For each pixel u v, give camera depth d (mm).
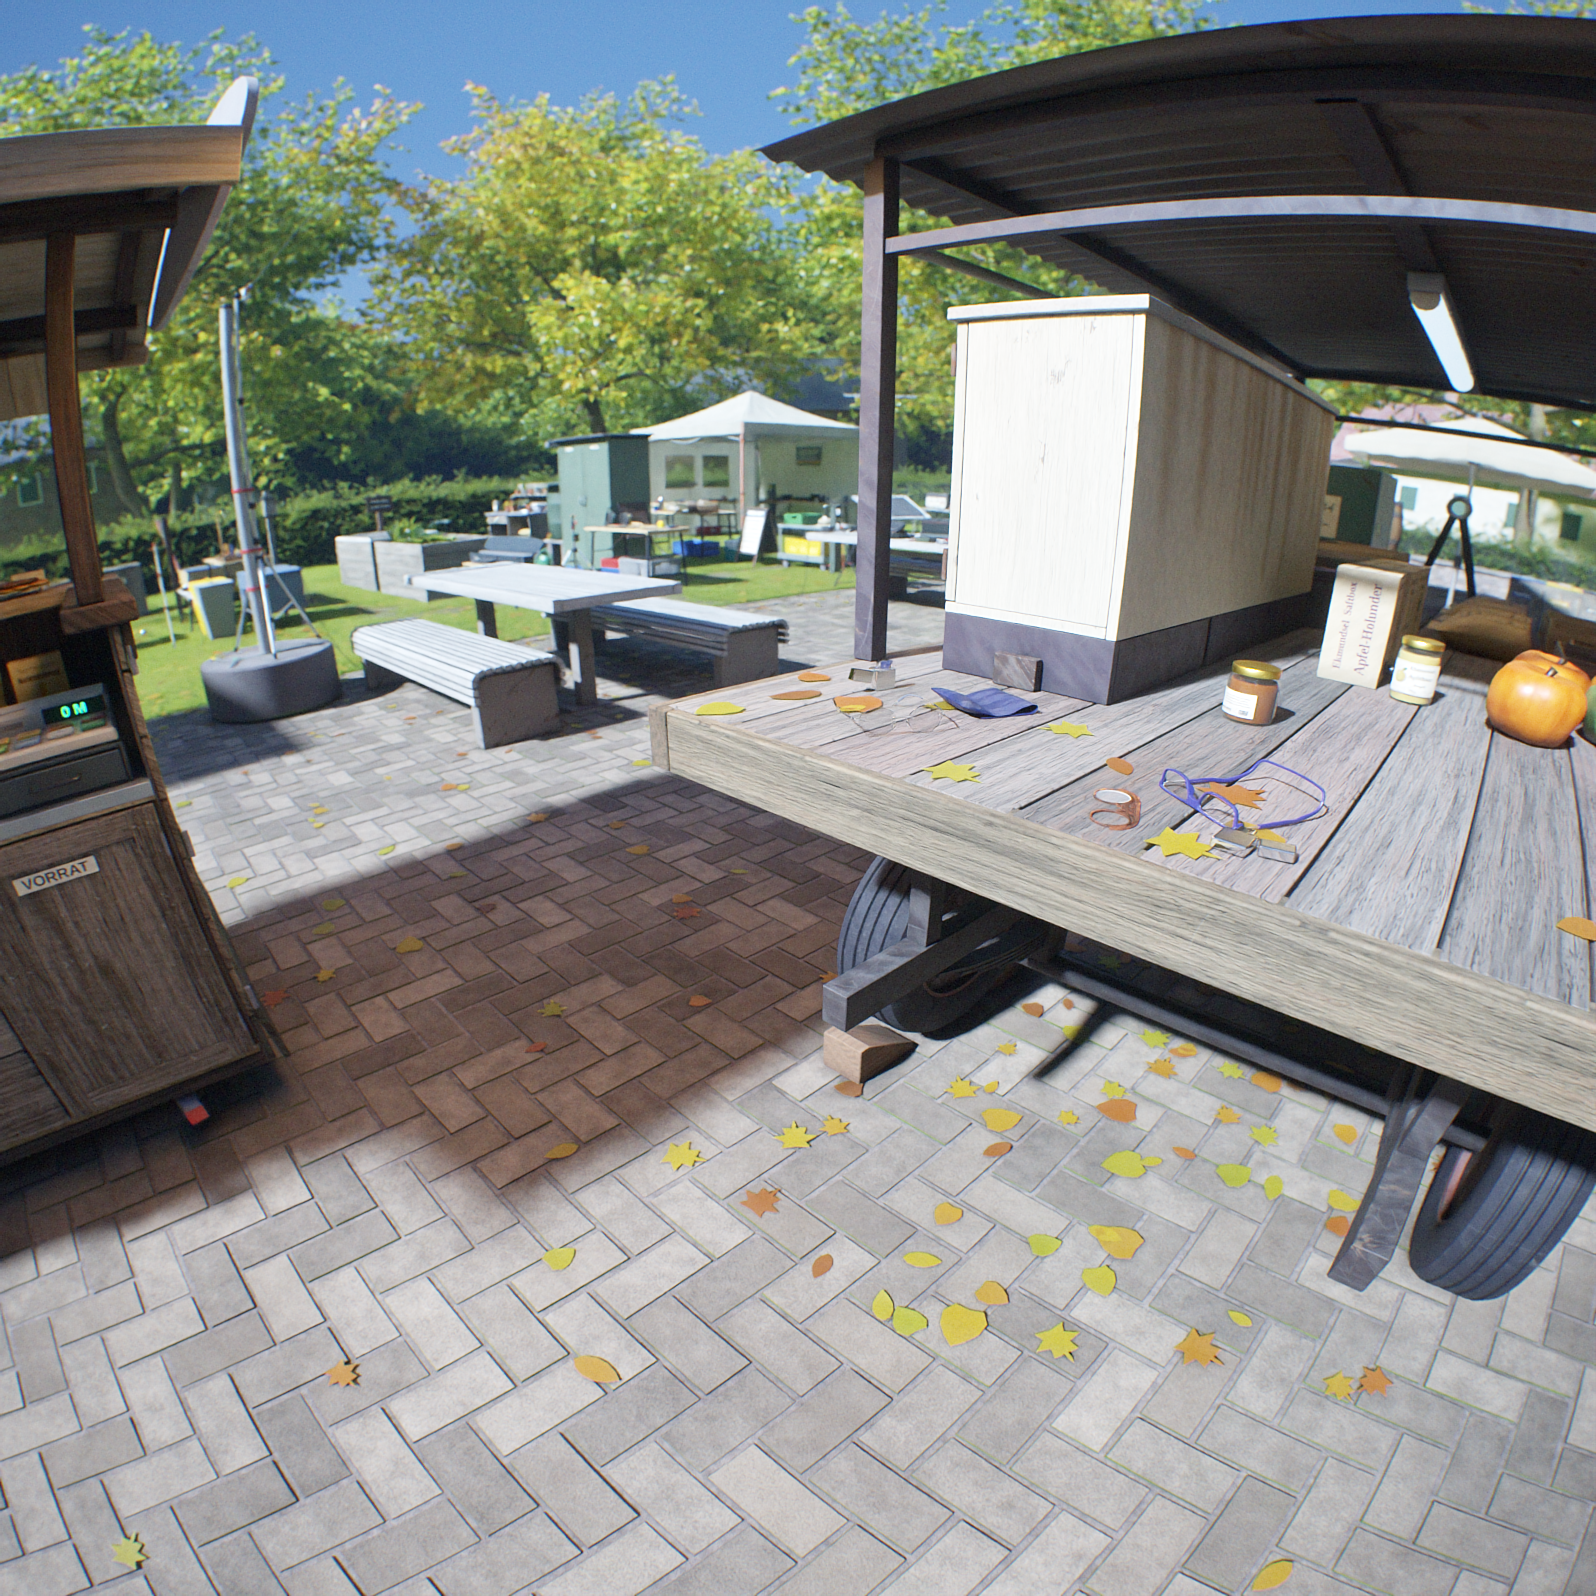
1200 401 1181
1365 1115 1614
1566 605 7546
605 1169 1533
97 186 620
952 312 1158
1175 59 693
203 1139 1472
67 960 1179
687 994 2109
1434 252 1133
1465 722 1272
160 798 1265
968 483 1278
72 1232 1158
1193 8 11712
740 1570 792
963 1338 1177
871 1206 1465
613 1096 1738
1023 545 1254
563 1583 746
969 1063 1864
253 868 2672
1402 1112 962
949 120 977
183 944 1346
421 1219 1367
